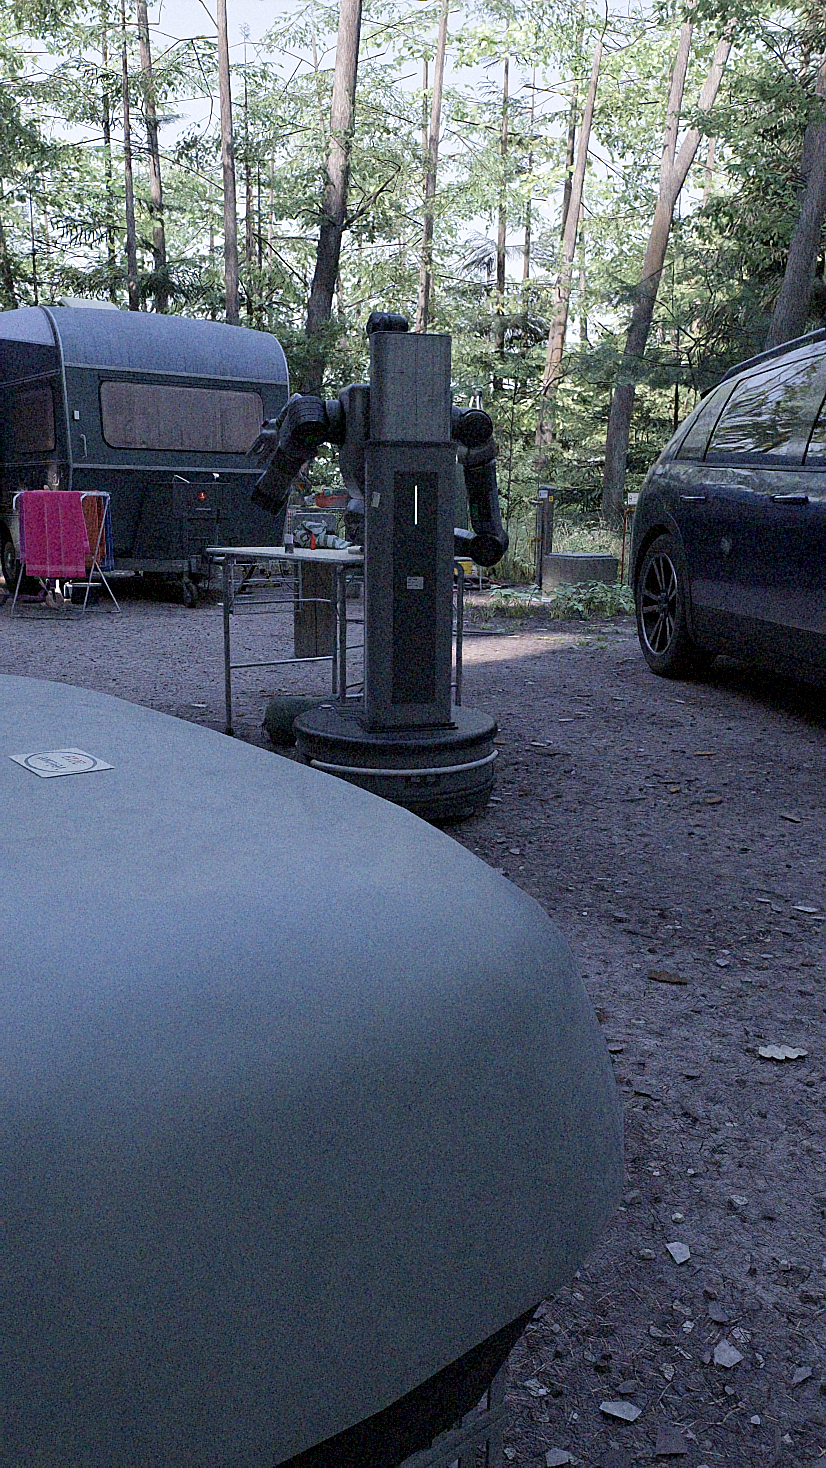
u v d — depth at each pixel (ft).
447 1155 1.885
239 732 13.674
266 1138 1.676
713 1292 4.016
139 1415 1.557
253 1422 1.654
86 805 2.577
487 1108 1.952
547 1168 2.043
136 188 72.502
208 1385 1.614
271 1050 1.729
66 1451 1.513
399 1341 1.803
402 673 9.613
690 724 14.560
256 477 31.581
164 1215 1.586
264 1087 1.701
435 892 2.156
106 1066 1.613
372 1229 1.772
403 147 47.995
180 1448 1.591
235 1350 1.638
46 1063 1.602
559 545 45.676
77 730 3.410
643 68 82.271
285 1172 1.691
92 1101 1.588
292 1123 1.701
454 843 2.502
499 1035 1.982
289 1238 1.691
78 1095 1.588
